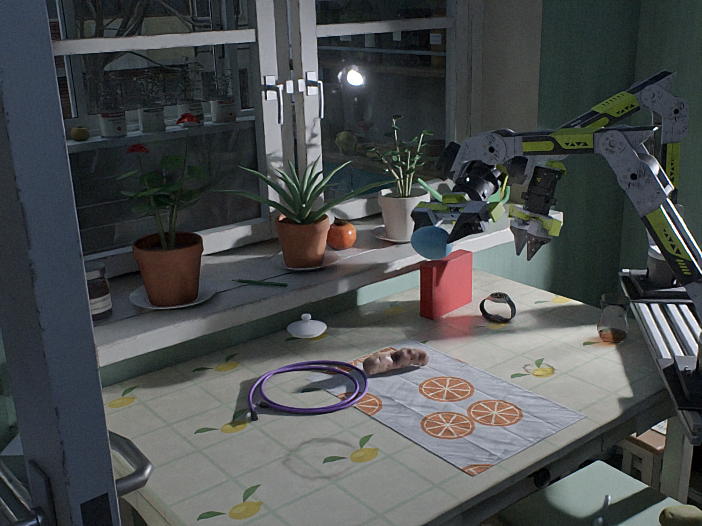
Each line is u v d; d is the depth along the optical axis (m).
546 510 1.644
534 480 1.322
